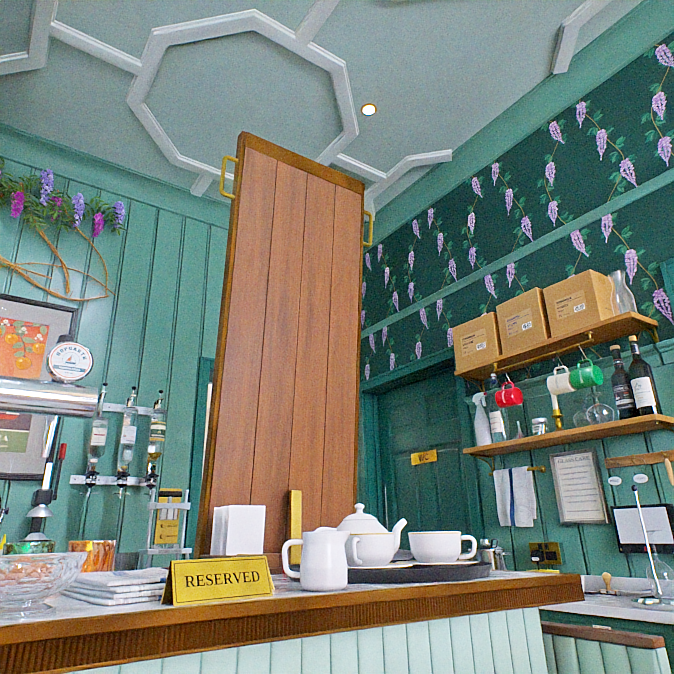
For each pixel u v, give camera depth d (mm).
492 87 2696
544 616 1873
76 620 465
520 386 2541
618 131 2408
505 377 2665
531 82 2674
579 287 2203
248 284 1343
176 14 2296
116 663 471
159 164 3187
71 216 2936
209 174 3241
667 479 1976
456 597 711
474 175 3127
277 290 1389
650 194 2230
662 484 1986
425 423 3226
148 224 3310
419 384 3335
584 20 2339
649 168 2255
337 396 1427
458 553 888
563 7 2307
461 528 2858
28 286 2804
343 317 1496
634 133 2342
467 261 3040
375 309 3702
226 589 580
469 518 2834
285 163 1492
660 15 2308
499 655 806
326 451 1372
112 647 475
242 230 1366
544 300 2374
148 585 593
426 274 3318
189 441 3034
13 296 2726
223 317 1286
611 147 2421
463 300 3008
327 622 597
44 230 2940
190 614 518
